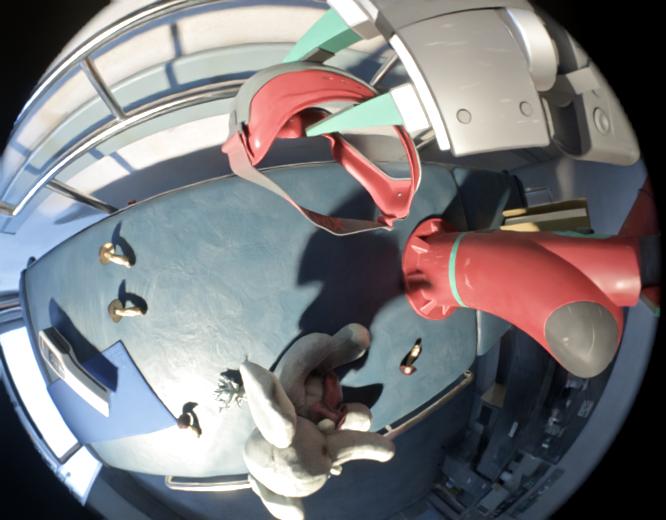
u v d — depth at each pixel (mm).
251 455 131
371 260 345
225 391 248
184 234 258
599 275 77
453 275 288
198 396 257
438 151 699
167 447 223
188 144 348
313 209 316
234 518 848
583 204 220
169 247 250
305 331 312
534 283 152
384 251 353
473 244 260
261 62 188
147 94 150
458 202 423
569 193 601
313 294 316
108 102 77
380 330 352
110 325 211
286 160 597
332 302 325
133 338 226
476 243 256
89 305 195
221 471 256
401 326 366
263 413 137
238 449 270
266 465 121
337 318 327
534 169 812
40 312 128
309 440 144
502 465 682
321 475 122
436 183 399
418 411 1392
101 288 207
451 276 292
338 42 63
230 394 246
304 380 232
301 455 128
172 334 250
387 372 359
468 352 442
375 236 348
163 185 467
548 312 129
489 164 893
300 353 245
